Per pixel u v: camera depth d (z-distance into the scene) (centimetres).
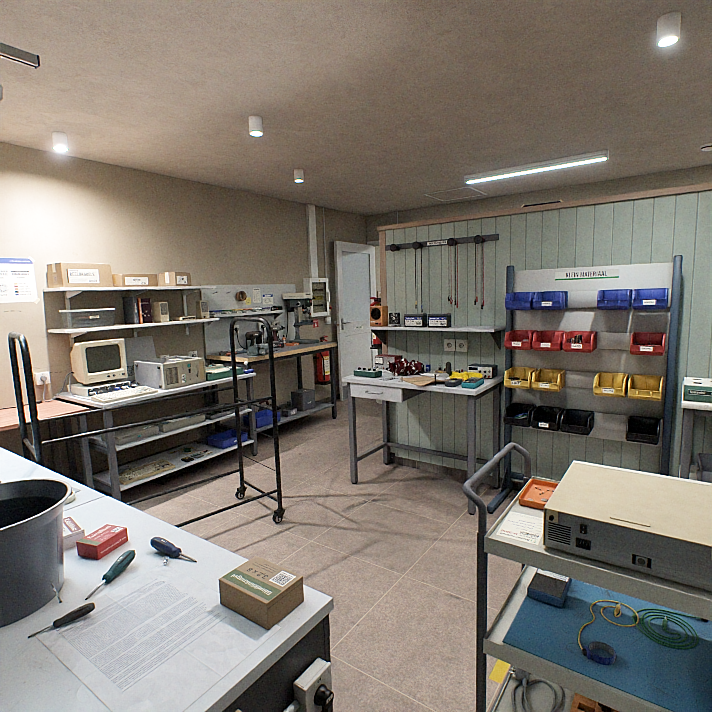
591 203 271.0
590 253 276.1
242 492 320.5
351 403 331.0
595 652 118.0
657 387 255.4
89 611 98.9
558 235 285.1
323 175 418.3
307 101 256.8
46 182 325.9
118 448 306.7
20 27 178.6
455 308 330.5
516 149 359.1
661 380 243.1
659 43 190.2
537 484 150.4
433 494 318.8
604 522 105.6
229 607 99.9
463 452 341.7
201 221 431.2
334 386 516.3
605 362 270.6
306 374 563.9
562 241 284.1
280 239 515.7
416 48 204.5
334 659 177.6
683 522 103.6
